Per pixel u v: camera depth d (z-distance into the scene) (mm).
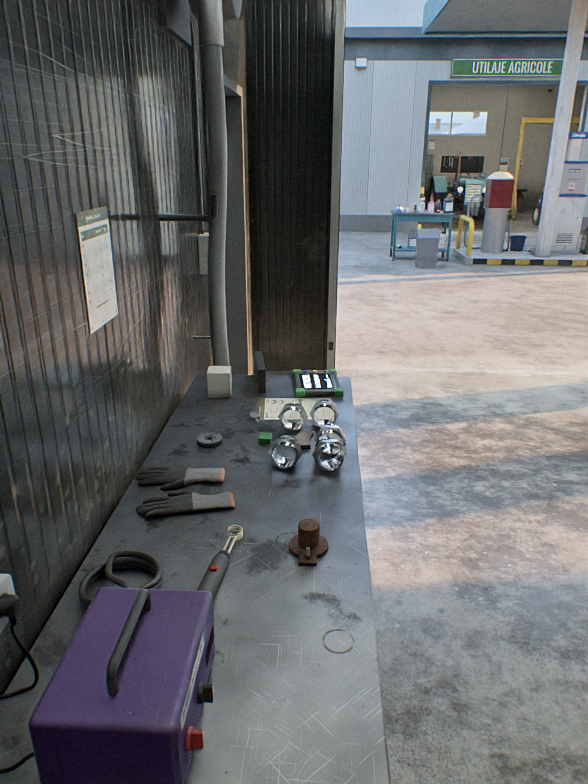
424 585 2754
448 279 9586
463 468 3788
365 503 3401
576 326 6974
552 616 2573
